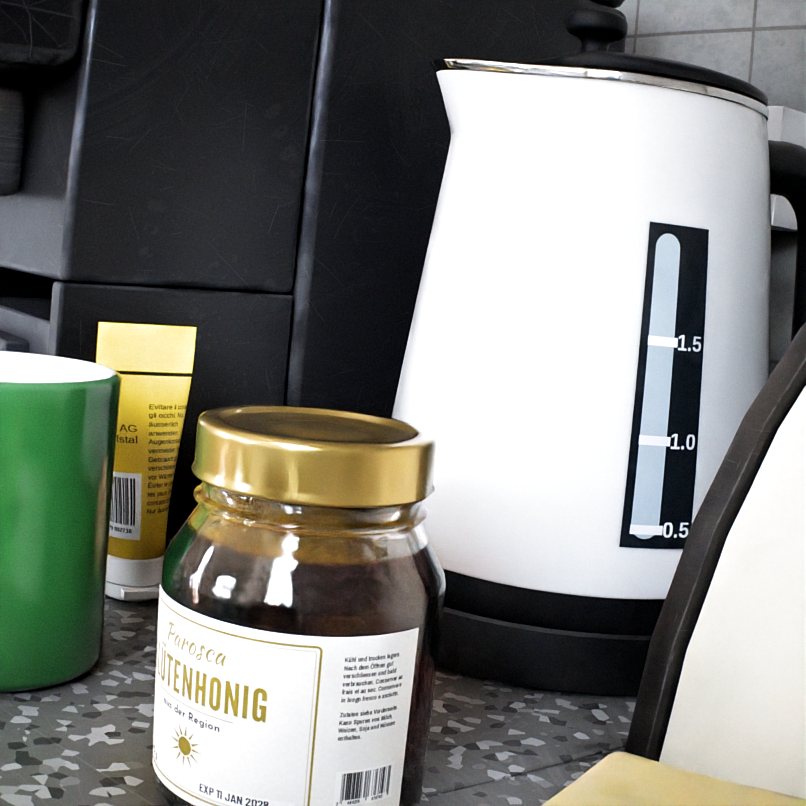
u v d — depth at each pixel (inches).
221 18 18.32
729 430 16.42
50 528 13.37
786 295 26.63
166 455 17.61
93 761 12.11
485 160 16.56
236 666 10.38
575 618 15.95
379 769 10.78
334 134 19.95
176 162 18.35
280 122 19.31
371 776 10.74
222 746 10.52
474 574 16.35
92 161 17.52
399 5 20.24
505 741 13.96
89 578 14.08
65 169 17.56
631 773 8.54
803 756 11.21
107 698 13.87
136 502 17.33
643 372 15.79
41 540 13.31
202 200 18.74
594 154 15.79
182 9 17.90
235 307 19.43
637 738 12.78
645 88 15.74
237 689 10.40
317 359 20.54
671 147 15.77
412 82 20.69
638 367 15.78
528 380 16.04
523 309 16.10
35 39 16.59
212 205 18.86
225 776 10.54
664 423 15.88
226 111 18.69
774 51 26.67
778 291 26.81
